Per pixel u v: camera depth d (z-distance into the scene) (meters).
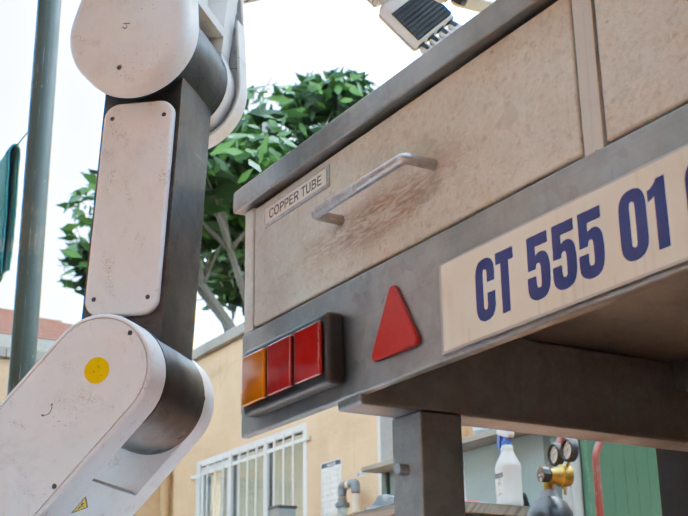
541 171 1.112
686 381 1.543
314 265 1.448
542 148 1.116
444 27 1.882
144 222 1.477
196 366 1.522
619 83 1.041
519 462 4.260
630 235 0.991
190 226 1.534
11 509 1.360
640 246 0.979
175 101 1.529
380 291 1.310
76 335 1.407
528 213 1.115
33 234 2.953
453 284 1.190
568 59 1.105
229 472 9.587
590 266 1.026
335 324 1.354
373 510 4.202
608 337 1.456
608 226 1.015
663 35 1.005
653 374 1.544
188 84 1.553
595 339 1.463
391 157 1.338
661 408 1.534
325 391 1.375
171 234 1.478
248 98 17.702
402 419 1.369
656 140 0.989
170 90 1.536
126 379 1.373
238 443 9.535
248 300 1.583
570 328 1.418
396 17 1.850
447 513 1.323
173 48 1.482
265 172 1.573
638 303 1.329
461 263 1.184
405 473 1.340
